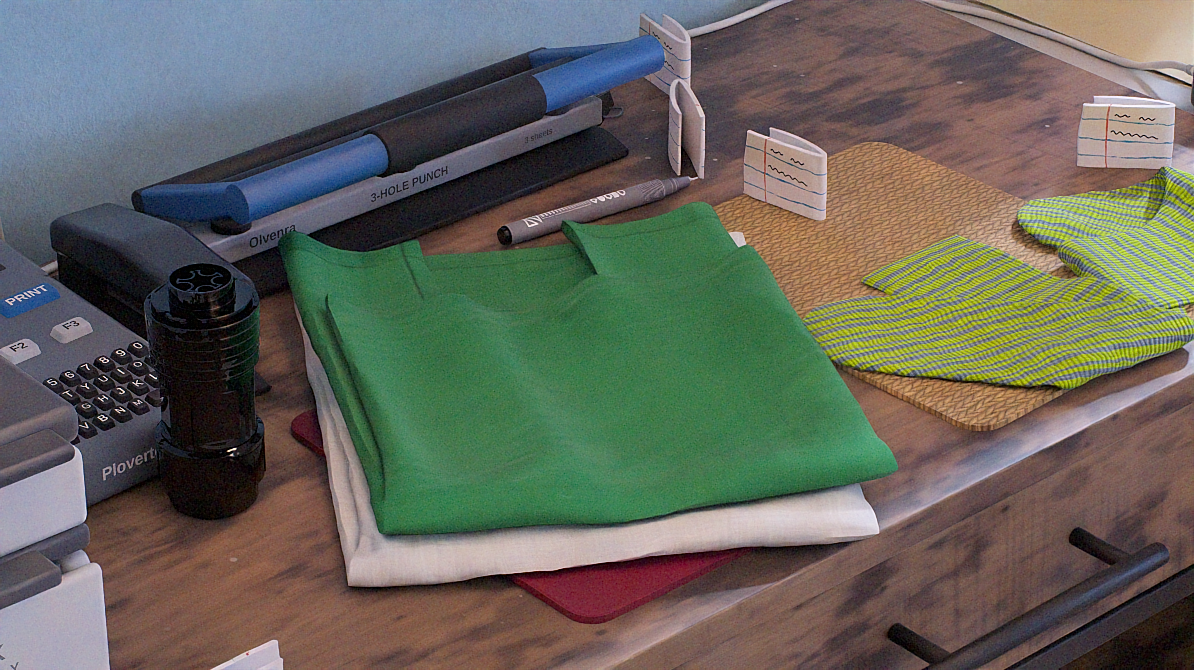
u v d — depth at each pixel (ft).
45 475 3.584
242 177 5.105
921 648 4.709
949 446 4.728
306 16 5.501
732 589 4.379
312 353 4.897
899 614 4.759
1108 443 4.840
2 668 3.616
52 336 4.748
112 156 5.327
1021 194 5.490
